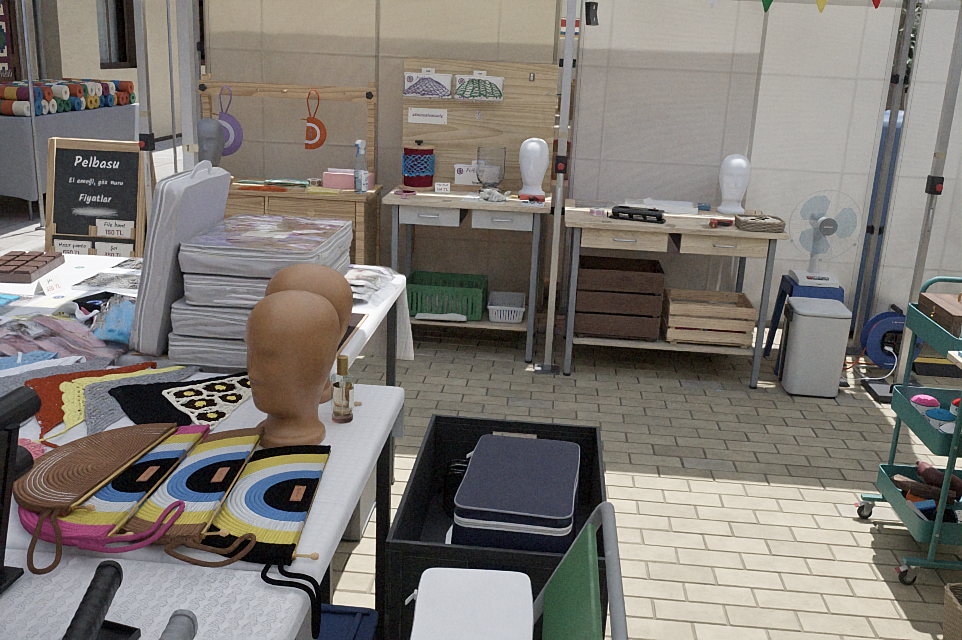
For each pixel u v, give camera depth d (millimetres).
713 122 4702
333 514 1485
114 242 4640
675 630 2477
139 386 1947
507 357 4621
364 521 2913
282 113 4886
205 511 1393
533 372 4424
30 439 1704
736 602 2618
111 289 2694
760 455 3606
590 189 4850
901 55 4518
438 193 4588
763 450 3652
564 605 1374
